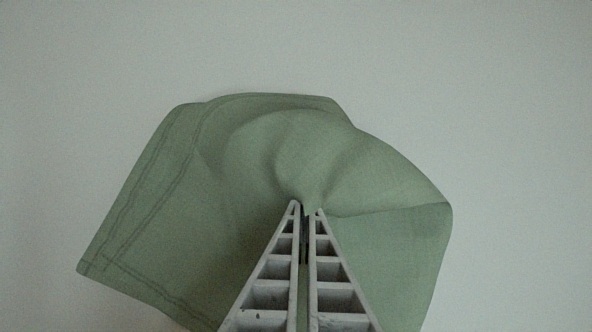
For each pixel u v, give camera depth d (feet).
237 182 0.550
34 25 0.695
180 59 0.723
